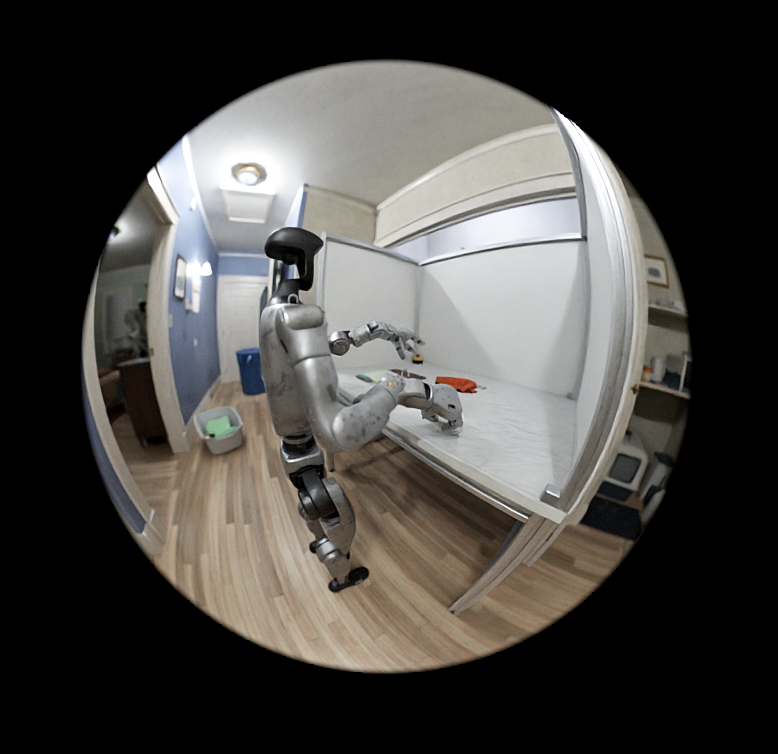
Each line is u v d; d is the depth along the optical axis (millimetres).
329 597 450
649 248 497
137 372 839
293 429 387
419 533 828
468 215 1129
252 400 2476
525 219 1460
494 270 1037
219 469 1070
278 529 754
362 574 571
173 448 1028
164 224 670
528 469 322
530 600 320
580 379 690
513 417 582
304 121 641
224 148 622
